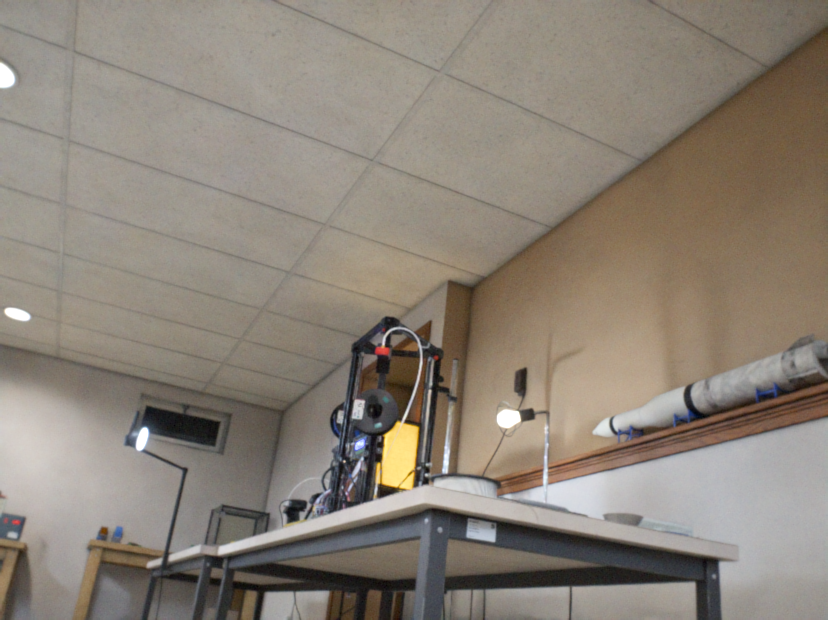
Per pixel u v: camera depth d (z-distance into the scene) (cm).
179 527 587.2
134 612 551.2
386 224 345.9
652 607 195.1
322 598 433.1
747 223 222.7
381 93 263.1
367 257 377.7
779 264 206.7
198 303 455.7
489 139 280.4
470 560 198.4
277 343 504.9
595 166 288.5
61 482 559.8
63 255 412.1
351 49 244.6
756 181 223.8
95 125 297.4
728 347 216.2
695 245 241.9
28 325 526.5
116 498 573.6
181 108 282.1
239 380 590.8
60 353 578.1
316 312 449.1
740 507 178.1
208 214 354.4
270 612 524.8
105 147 311.2
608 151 279.2
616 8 217.1
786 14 211.3
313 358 523.7
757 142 227.8
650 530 143.6
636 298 263.3
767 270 210.3
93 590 544.0
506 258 363.4
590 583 183.8
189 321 485.0
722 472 186.4
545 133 273.6
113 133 301.3
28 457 555.3
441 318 384.8
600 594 215.4
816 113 208.5
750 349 208.2
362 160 300.8
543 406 299.8
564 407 285.9
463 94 259.1
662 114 257.0
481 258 366.1
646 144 272.9
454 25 230.3
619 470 223.4
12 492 542.2
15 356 575.8
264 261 393.9
